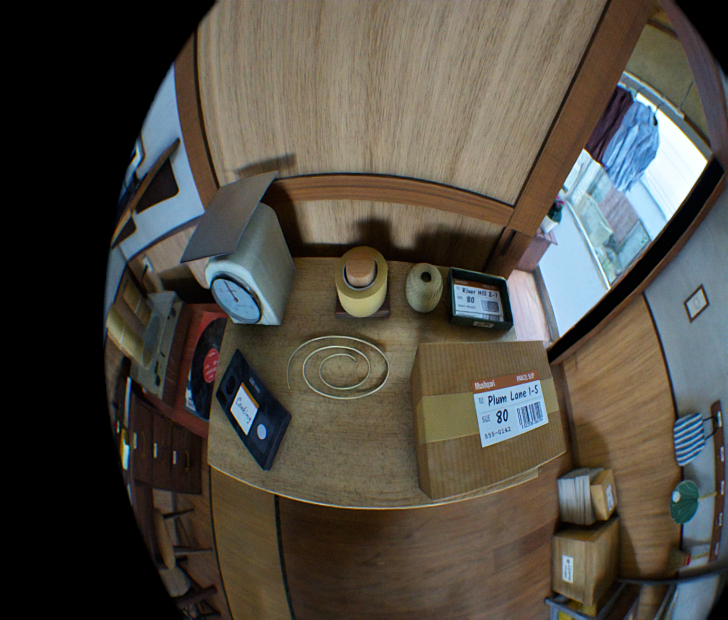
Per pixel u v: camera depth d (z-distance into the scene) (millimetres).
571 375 1416
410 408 367
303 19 86
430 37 177
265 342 318
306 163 297
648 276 707
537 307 1752
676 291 580
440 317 458
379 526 843
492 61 210
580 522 889
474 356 305
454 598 754
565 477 1151
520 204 433
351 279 344
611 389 1036
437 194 406
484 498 1042
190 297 416
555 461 1239
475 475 239
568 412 1409
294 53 126
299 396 310
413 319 438
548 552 958
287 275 357
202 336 358
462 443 252
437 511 955
